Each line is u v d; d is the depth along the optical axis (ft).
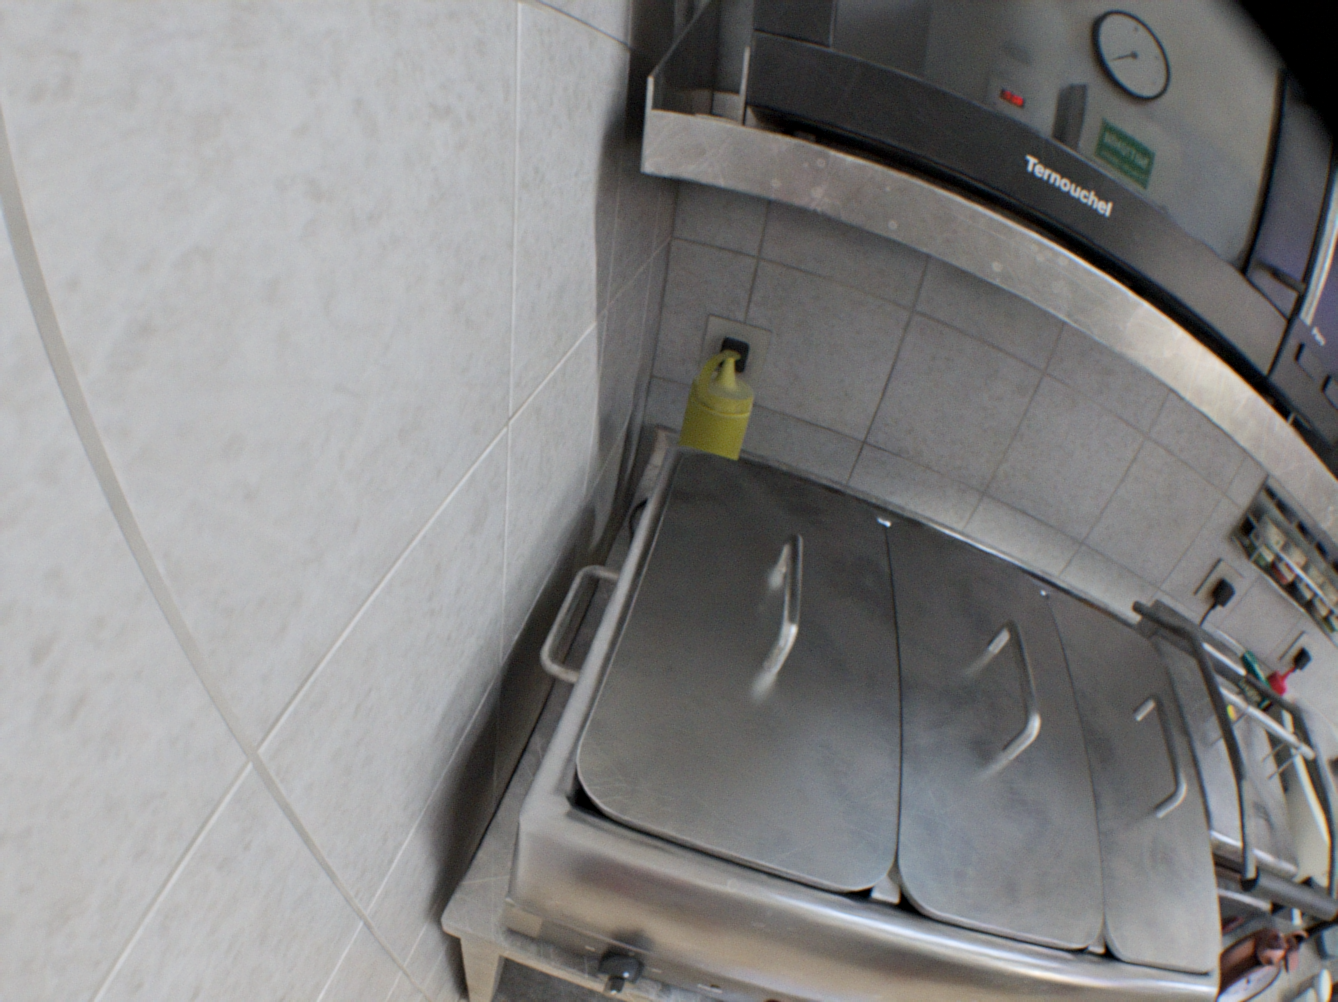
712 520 1.305
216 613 0.449
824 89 0.637
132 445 0.318
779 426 2.386
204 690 0.462
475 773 1.595
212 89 0.239
